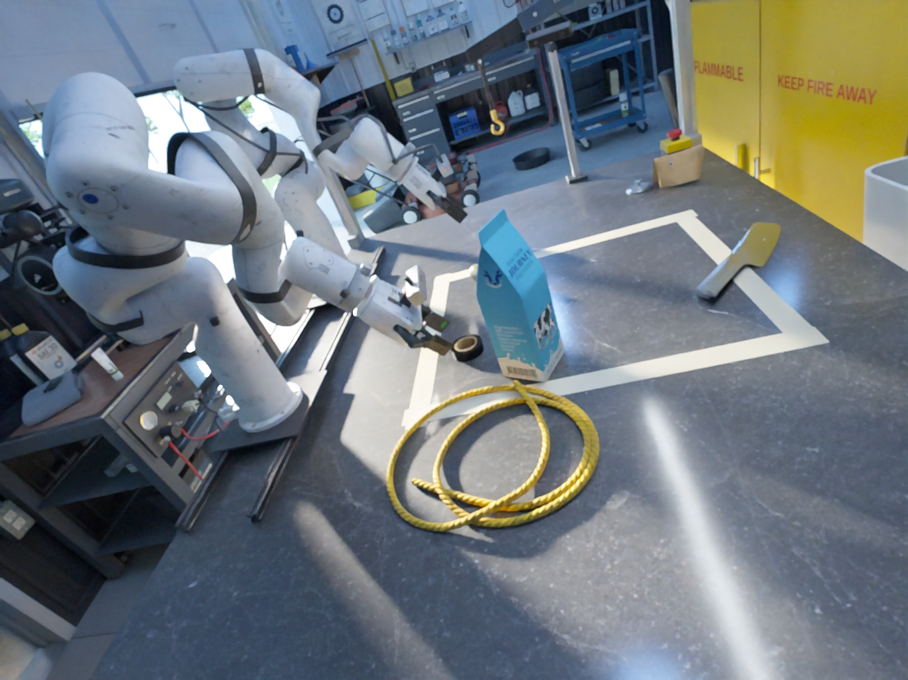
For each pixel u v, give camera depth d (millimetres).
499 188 4311
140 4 2742
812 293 718
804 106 1119
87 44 2286
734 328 710
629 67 5837
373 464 718
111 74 2395
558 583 484
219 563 651
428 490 642
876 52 866
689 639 407
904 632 362
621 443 604
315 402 904
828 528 443
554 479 592
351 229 1645
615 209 1206
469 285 1113
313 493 707
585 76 5359
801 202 1237
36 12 2043
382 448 741
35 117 1927
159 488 1472
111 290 619
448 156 4681
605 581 471
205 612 591
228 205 523
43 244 1594
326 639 513
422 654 469
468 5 5510
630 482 554
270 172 1109
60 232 1578
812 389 577
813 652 372
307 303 798
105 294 618
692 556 464
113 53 2443
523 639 451
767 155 1339
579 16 5552
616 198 1263
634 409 643
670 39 5661
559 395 712
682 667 393
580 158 4287
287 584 588
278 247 681
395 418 793
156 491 1635
